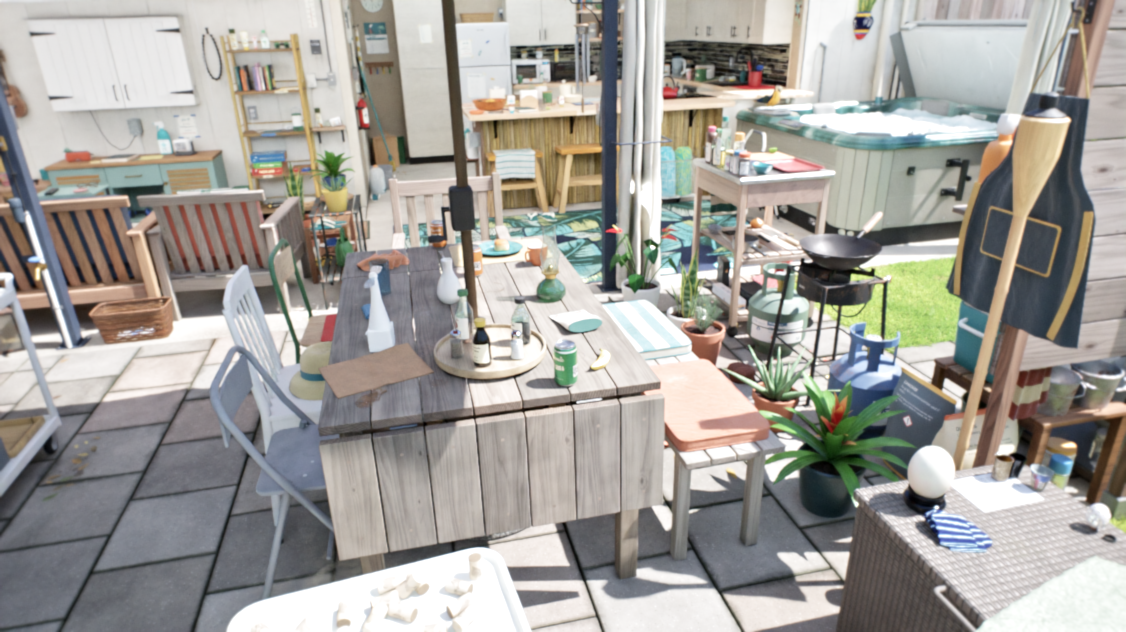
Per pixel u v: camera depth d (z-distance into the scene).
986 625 1.401
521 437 1.880
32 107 6.079
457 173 2.175
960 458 2.037
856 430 2.457
